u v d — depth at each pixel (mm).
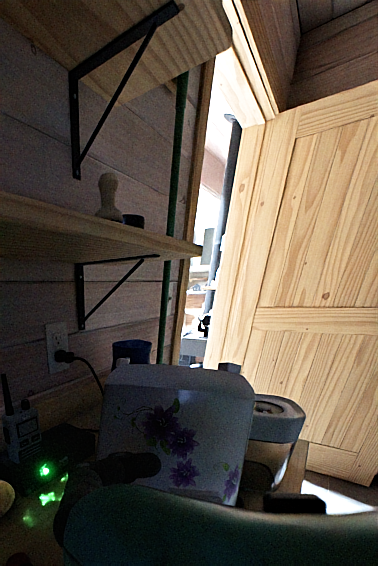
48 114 476
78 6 370
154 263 872
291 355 1690
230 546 64
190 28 408
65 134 511
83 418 717
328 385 1632
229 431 295
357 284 1411
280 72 1288
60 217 277
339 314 1486
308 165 1367
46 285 569
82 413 746
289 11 1179
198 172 905
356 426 1621
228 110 2153
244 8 853
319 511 75
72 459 504
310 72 1397
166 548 72
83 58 453
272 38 1117
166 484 297
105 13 381
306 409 1743
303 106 1303
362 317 1436
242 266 1706
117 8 375
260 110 1321
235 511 74
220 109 2216
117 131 608
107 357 808
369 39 1258
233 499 321
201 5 375
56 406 664
